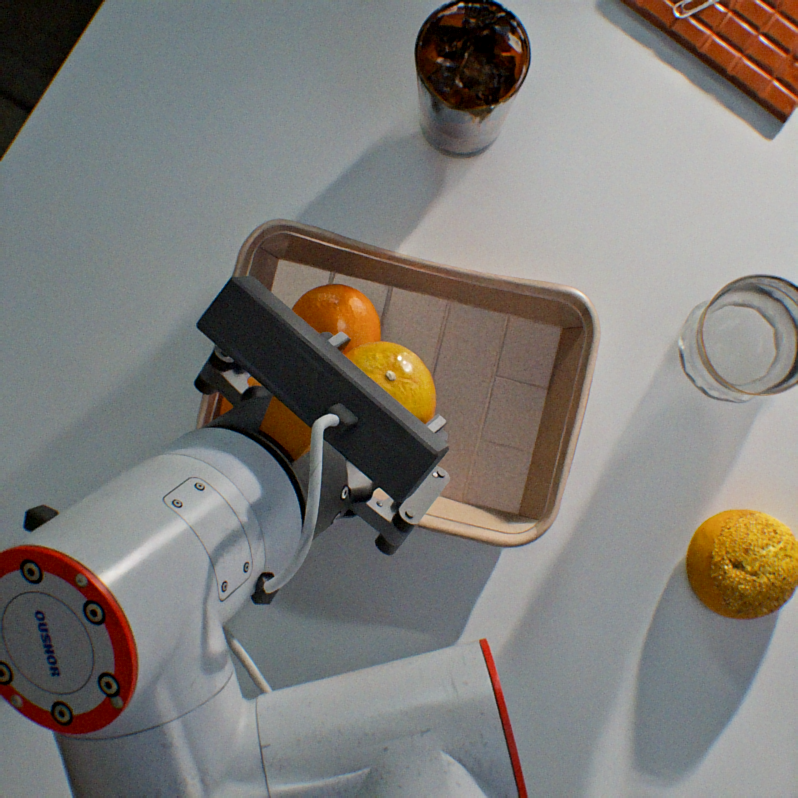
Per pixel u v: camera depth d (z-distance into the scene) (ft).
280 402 2.275
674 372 3.428
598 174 3.465
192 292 3.436
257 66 3.481
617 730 3.360
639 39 3.492
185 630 2.004
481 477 3.404
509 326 3.433
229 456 2.215
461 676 2.086
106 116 3.469
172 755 2.001
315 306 3.276
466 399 3.418
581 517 3.399
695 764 3.355
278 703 2.113
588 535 3.396
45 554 1.904
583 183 3.463
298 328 2.266
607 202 3.460
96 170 3.459
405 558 3.389
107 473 3.401
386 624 3.377
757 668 3.374
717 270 3.448
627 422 3.418
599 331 3.298
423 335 3.430
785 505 3.404
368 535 3.393
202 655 2.027
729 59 3.463
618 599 3.385
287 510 2.243
